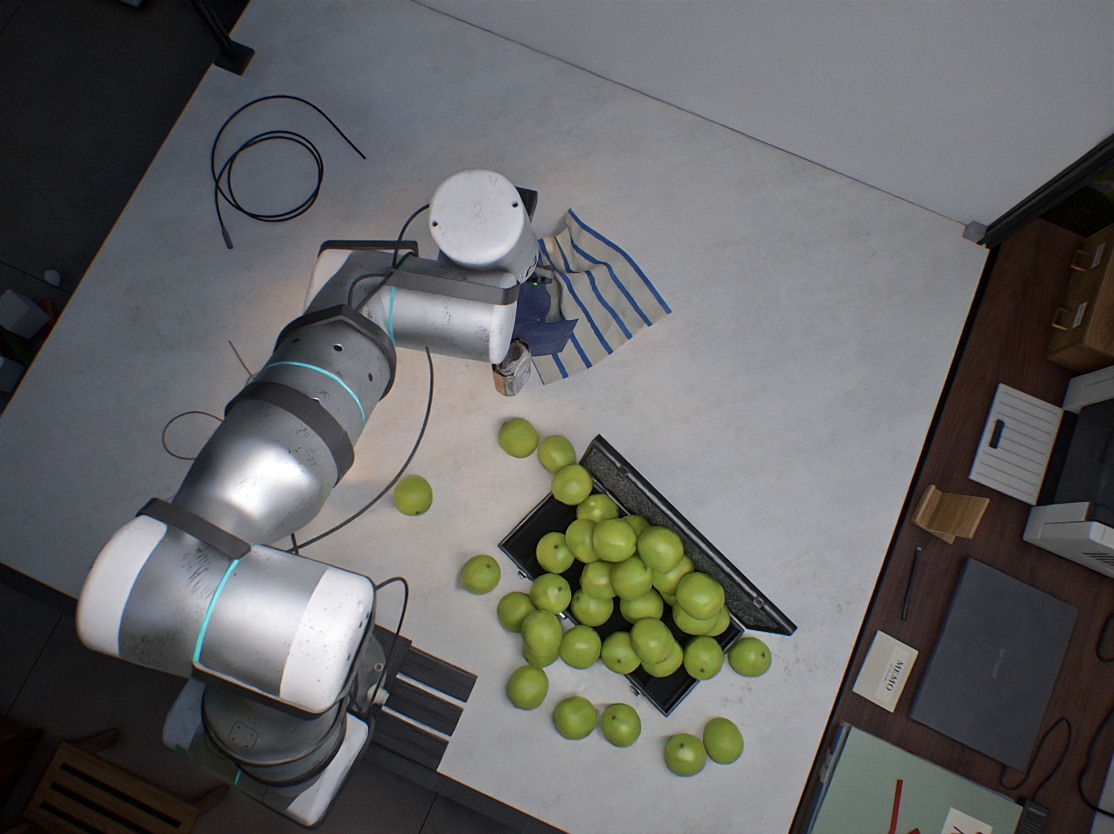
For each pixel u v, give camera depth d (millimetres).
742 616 1198
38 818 1799
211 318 1354
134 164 2368
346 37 1469
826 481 1319
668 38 1285
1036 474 1460
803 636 1268
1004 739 1355
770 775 1224
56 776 1818
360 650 562
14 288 2282
